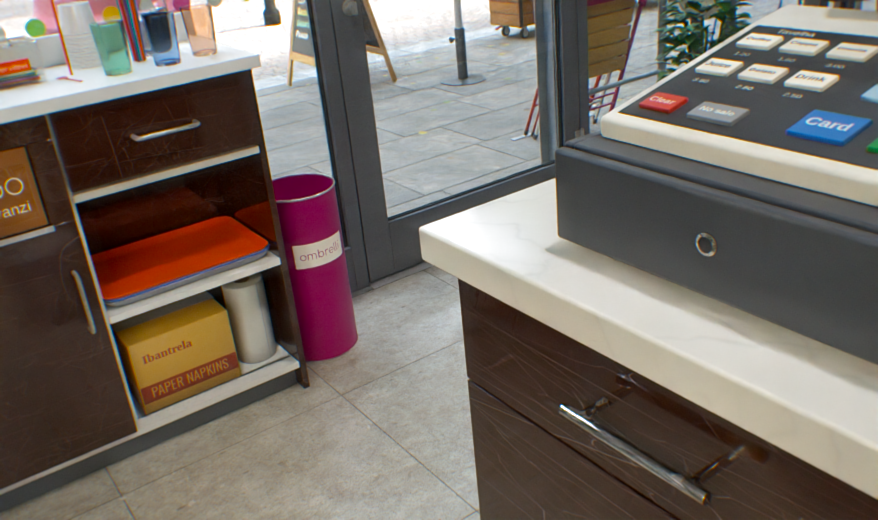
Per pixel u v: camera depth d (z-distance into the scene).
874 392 0.572
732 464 0.694
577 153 0.767
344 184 2.698
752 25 0.872
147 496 1.977
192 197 2.341
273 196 2.102
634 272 0.766
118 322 2.162
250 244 2.220
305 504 1.900
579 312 0.725
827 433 0.550
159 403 2.134
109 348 1.947
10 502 1.978
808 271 0.598
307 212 2.271
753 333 0.654
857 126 0.641
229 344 2.203
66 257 1.831
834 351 0.621
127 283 2.067
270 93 5.656
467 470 1.954
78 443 1.970
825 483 0.621
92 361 1.933
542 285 0.761
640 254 0.733
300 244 2.301
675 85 0.797
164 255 2.207
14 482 1.908
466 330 0.985
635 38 6.173
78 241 1.836
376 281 2.893
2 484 1.894
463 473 1.946
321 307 2.389
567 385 0.852
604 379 0.799
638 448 0.732
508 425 0.974
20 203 1.748
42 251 1.798
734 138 0.686
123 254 2.234
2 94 1.780
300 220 2.274
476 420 1.034
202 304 2.211
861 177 0.595
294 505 1.900
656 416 0.754
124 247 2.245
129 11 1.924
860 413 0.553
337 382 2.346
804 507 0.645
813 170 0.622
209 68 1.874
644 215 0.714
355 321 2.657
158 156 1.885
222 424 2.214
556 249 0.826
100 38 1.986
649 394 0.753
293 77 6.053
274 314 2.342
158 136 1.872
